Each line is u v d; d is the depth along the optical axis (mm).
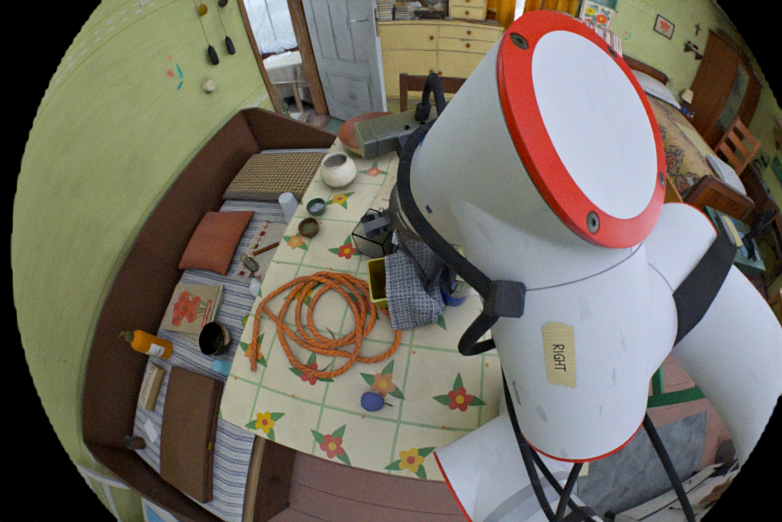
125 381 580
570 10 1561
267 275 560
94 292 513
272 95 1429
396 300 428
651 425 95
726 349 65
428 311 436
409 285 434
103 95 392
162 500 332
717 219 917
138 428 530
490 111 55
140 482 332
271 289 541
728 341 65
